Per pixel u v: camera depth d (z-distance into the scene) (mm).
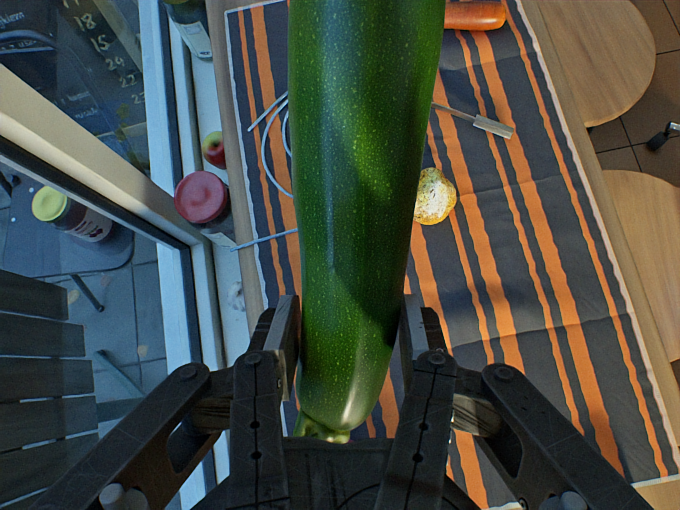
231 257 850
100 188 554
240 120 453
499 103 429
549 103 424
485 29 437
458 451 360
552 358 370
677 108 1497
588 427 355
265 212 427
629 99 744
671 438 346
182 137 889
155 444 109
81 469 99
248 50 473
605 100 749
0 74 394
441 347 144
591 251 387
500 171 412
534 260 390
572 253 388
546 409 111
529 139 417
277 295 407
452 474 357
